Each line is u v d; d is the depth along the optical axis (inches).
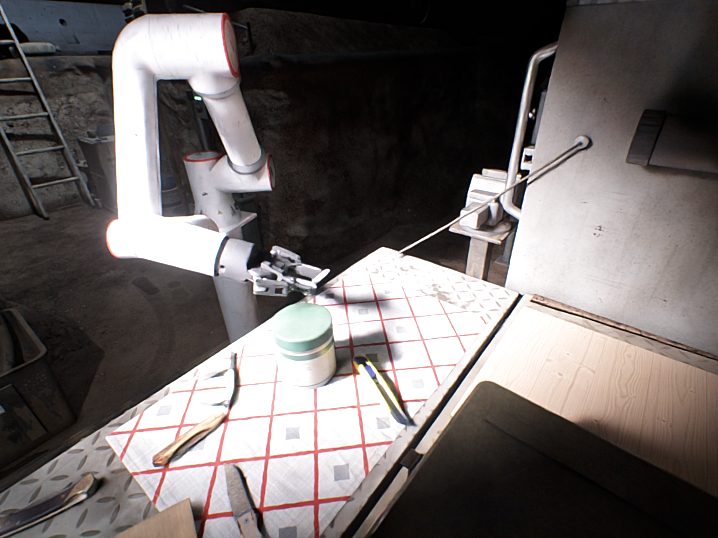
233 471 21.10
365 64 116.28
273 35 96.97
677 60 23.12
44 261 112.84
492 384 19.07
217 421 23.85
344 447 22.54
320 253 108.21
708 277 26.72
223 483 20.79
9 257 115.30
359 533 18.61
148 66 29.21
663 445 22.25
